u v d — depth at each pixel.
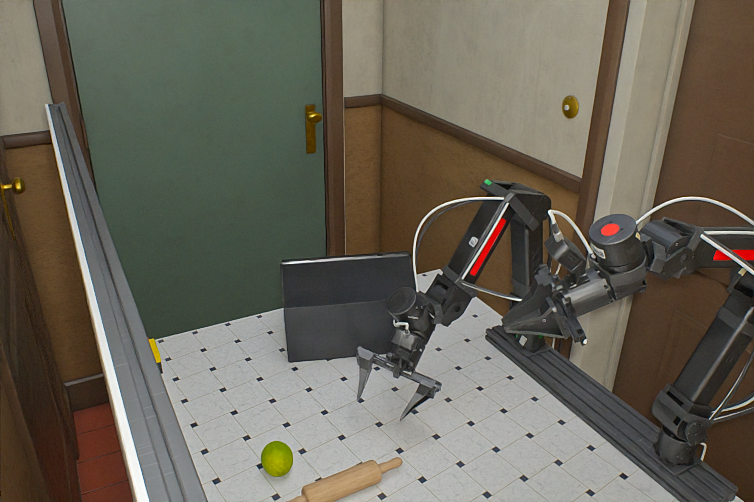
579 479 1.134
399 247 2.730
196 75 2.231
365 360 1.177
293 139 2.502
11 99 1.990
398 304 1.180
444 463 1.168
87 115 2.116
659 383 1.779
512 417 1.283
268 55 2.322
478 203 2.146
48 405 1.800
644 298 1.775
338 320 1.382
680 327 1.681
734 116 1.432
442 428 1.252
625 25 1.469
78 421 2.457
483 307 1.667
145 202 2.326
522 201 1.192
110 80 2.106
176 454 0.388
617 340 1.863
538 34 1.735
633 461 1.167
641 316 1.798
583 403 1.284
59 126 1.061
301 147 2.531
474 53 2.005
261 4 2.237
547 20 1.694
